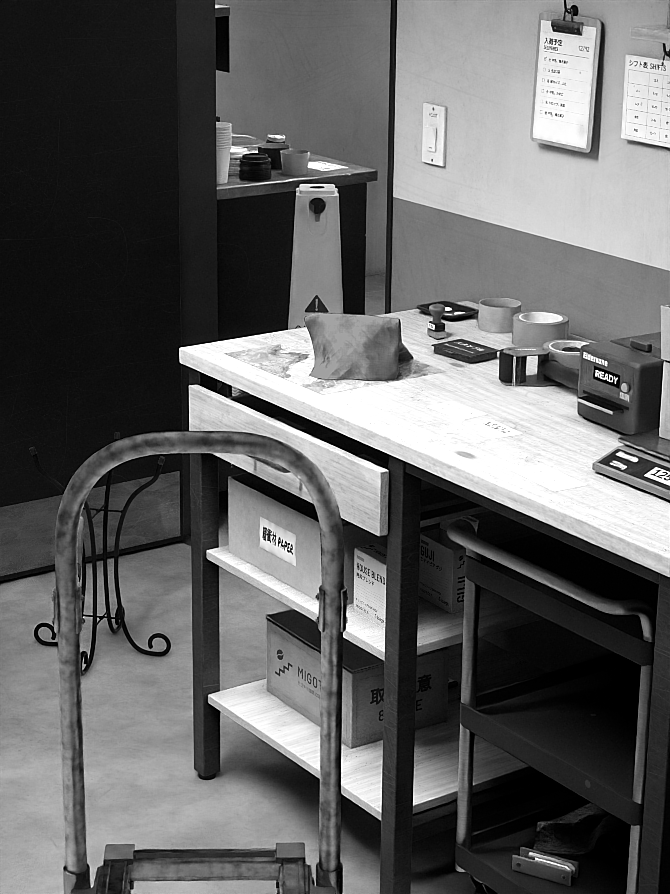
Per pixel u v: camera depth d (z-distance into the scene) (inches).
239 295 203.34
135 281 191.27
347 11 303.54
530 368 138.86
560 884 127.72
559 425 126.10
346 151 310.30
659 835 109.83
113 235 188.53
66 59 180.87
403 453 122.36
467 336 147.05
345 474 128.07
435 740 143.98
